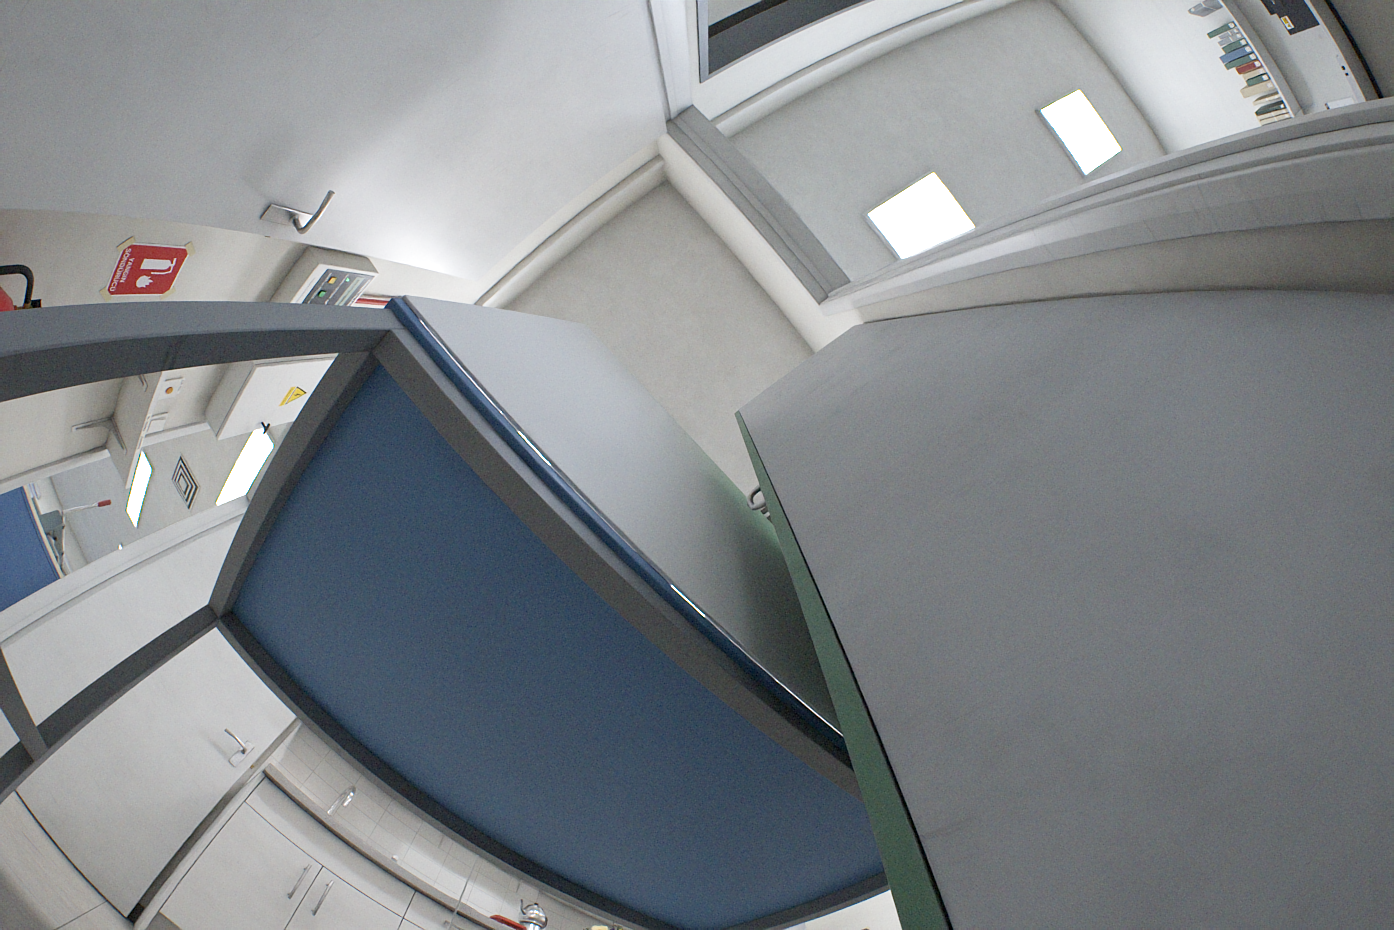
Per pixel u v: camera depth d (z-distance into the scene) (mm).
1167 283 358
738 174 1692
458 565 548
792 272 1797
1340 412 117
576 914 1942
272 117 459
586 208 2161
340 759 1646
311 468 517
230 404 1062
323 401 459
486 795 661
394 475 519
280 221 689
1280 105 924
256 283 899
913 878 141
